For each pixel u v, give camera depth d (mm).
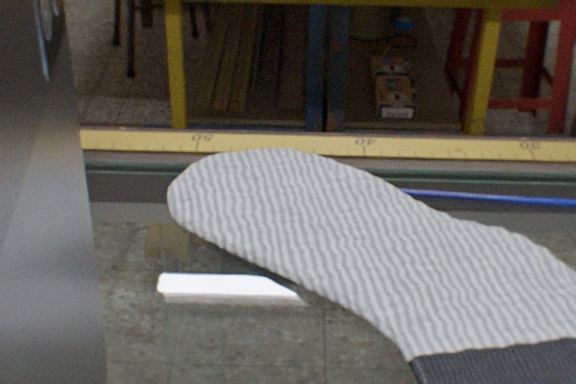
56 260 247
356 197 461
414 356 359
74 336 274
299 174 479
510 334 370
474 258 417
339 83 2051
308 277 405
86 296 305
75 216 286
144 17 3174
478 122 1880
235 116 2168
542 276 405
